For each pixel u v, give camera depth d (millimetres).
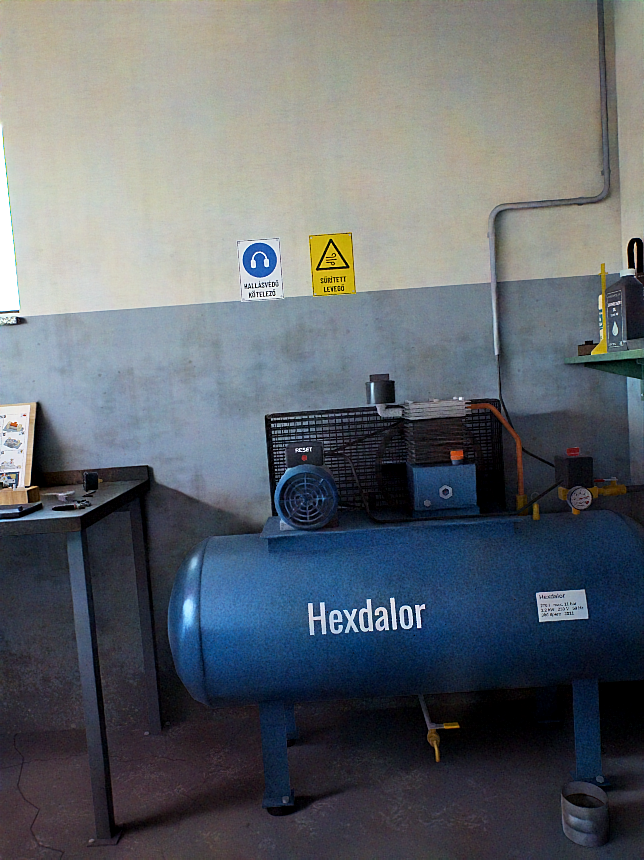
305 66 2181
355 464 2280
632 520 1882
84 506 1742
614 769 1897
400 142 2198
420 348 2249
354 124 2194
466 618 1709
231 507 2293
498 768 1941
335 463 2187
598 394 2257
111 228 2224
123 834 1767
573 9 2163
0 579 2317
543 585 1724
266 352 2252
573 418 2264
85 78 2188
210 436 2275
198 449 2279
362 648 1713
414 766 1981
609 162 2199
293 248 2226
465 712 2277
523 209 2212
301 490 1843
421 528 1825
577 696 1797
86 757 2162
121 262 2232
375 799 1838
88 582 1711
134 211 2219
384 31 2172
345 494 2094
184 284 2237
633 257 2072
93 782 1732
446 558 1779
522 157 2199
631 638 1709
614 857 1558
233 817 1804
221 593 1750
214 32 2175
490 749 2042
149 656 2263
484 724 2190
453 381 2256
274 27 2173
